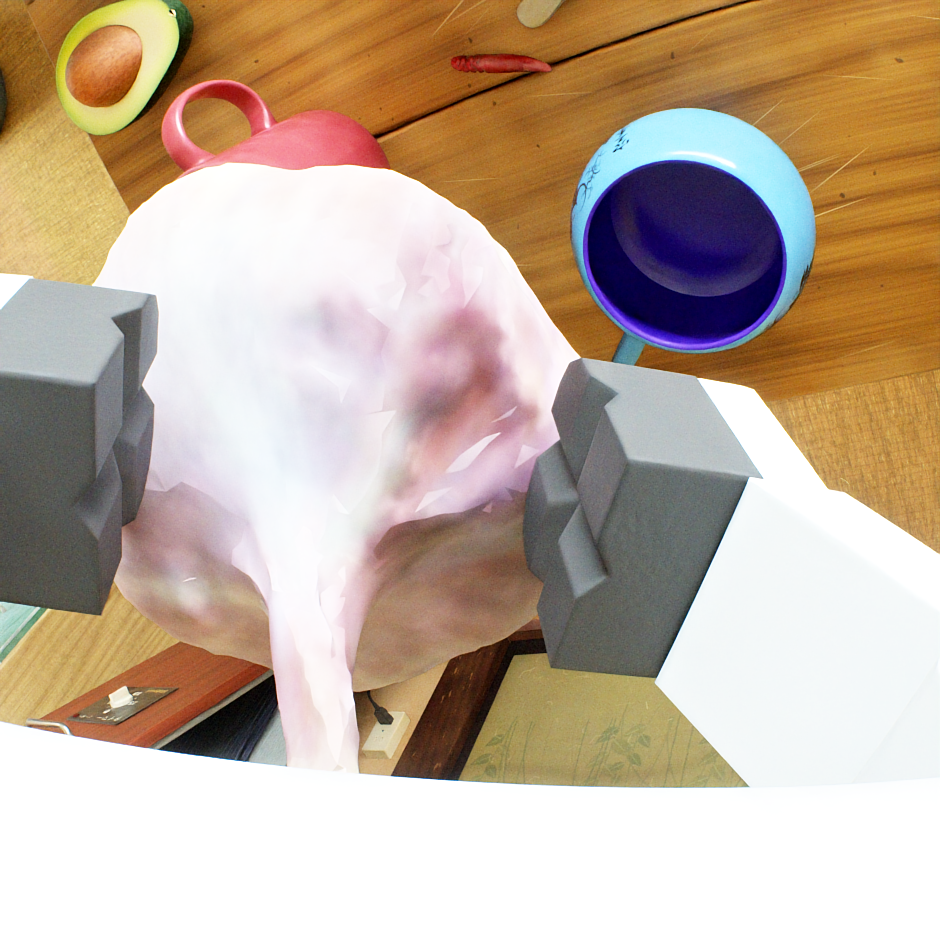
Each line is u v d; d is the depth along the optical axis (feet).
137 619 5.285
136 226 0.239
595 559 0.193
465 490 0.234
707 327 1.309
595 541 0.182
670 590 0.190
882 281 1.251
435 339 0.224
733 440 0.188
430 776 4.743
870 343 1.318
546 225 1.405
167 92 1.480
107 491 0.179
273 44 1.359
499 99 1.300
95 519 0.170
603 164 1.131
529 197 1.385
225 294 0.220
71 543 0.168
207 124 1.497
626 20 1.157
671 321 1.329
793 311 1.339
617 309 1.258
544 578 0.226
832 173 1.183
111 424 0.168
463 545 0.244
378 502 0.219
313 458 0.217
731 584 0.181
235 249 0.222
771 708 0.177
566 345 0.279
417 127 1.374
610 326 1.475
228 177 0.246
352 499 0.217
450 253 0.234
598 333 1.491
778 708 0.175
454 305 0.228
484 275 0.238
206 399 0.221
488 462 0.239
